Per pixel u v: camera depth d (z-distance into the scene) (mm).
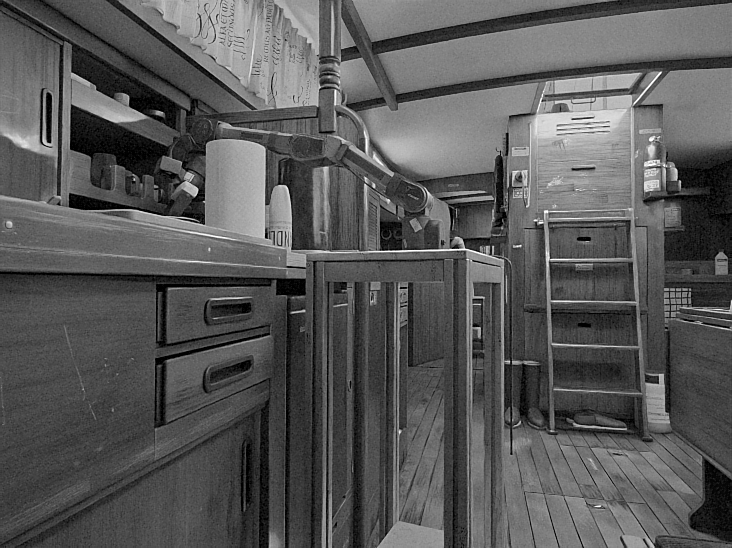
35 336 421
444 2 1857
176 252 576
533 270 3092
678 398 1661
